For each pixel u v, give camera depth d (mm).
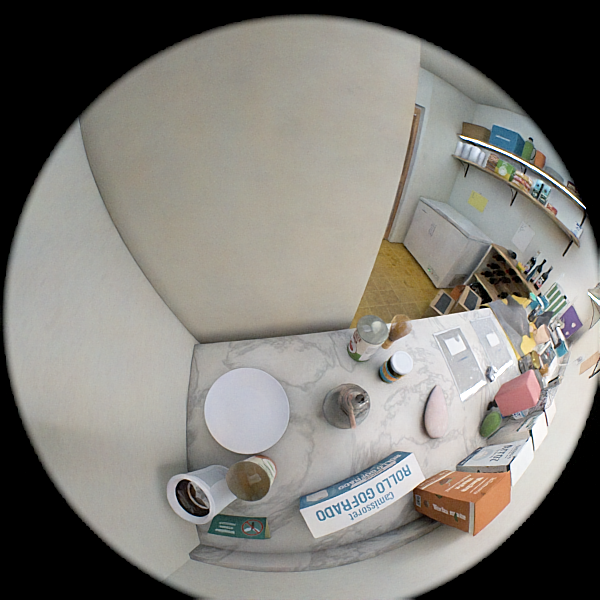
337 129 143
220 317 415
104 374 150
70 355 94
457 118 753
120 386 178
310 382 416
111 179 110
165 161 132
